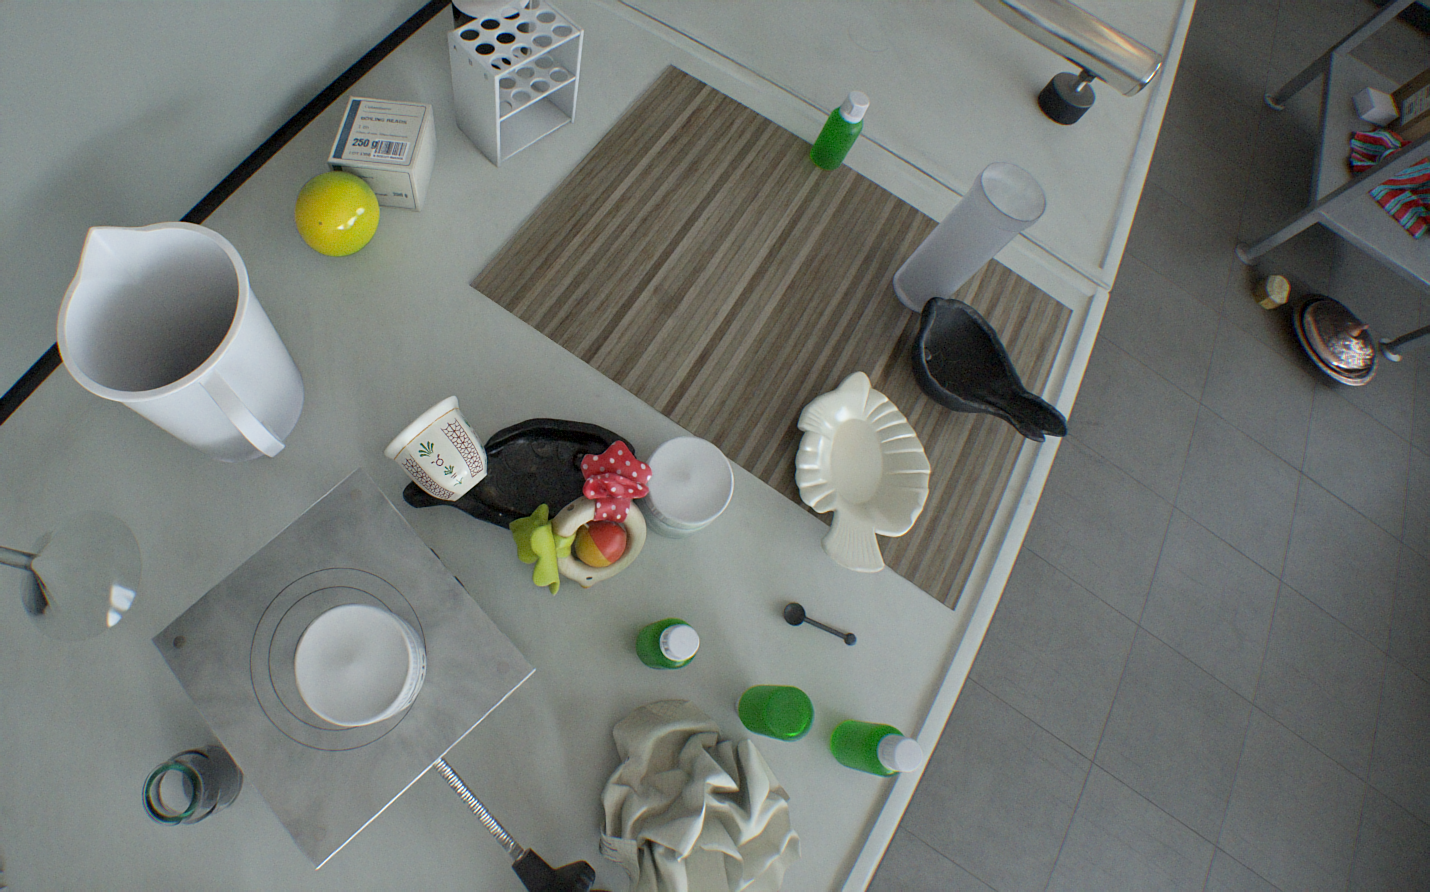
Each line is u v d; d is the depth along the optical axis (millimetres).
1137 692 1360
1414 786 1304
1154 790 1286
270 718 396
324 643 363
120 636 482
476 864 444
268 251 609
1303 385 1685
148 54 475
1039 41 686
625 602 517
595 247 627
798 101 711
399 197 614
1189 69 2142
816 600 524
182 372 541
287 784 383
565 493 536
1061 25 659
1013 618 1410
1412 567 1503
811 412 559
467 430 491
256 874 432
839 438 565
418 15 721
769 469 560
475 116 623
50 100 430
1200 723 1340
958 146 709
